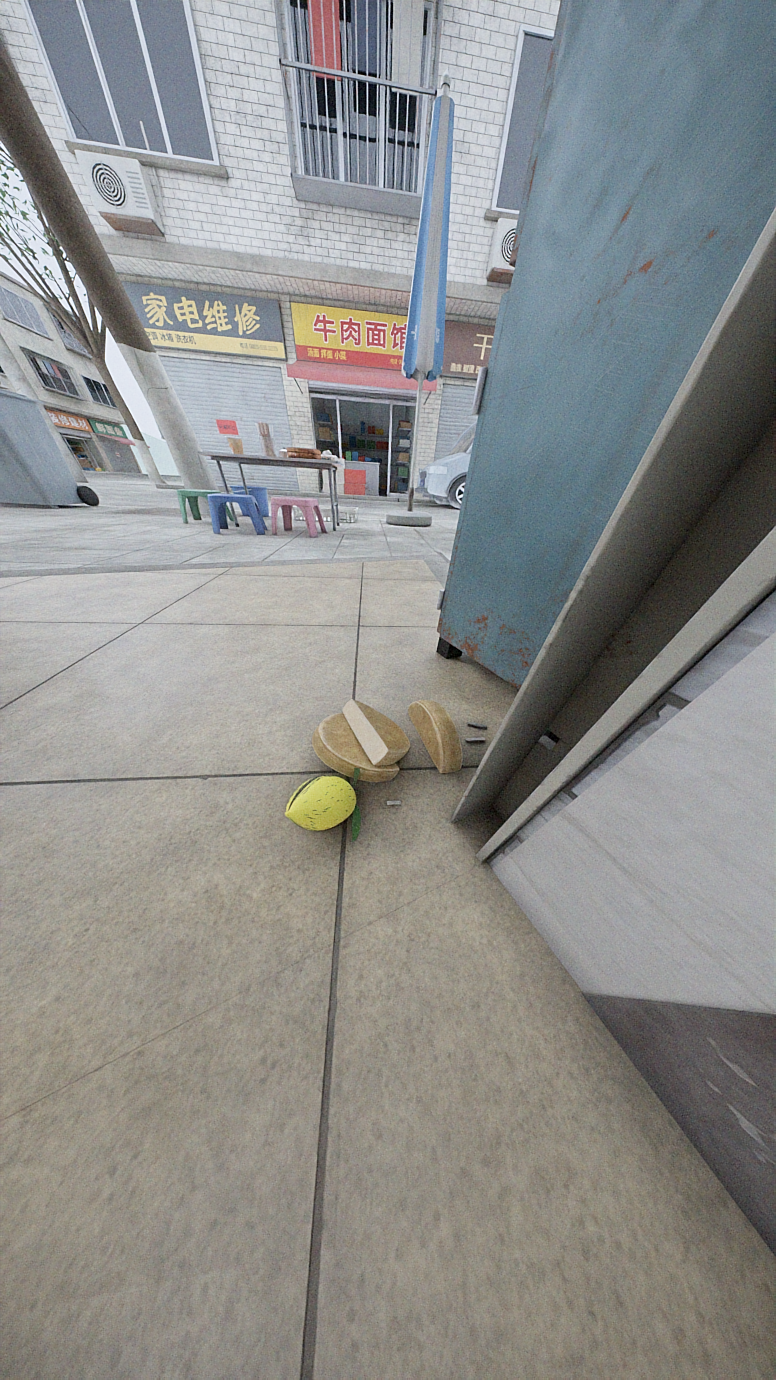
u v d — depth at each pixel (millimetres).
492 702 521
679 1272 143
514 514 391
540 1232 149
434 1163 163
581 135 236
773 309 76
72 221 1646
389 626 778
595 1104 181
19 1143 161
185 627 711
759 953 115
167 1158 160
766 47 165
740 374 86
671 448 94
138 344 2020
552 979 227
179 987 213
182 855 287
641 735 128
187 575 1072
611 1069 192
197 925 243
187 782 355
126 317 1931
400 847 304
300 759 393
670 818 128
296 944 236
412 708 454
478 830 323
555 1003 216
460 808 298
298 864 285
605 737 137
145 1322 129
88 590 889
